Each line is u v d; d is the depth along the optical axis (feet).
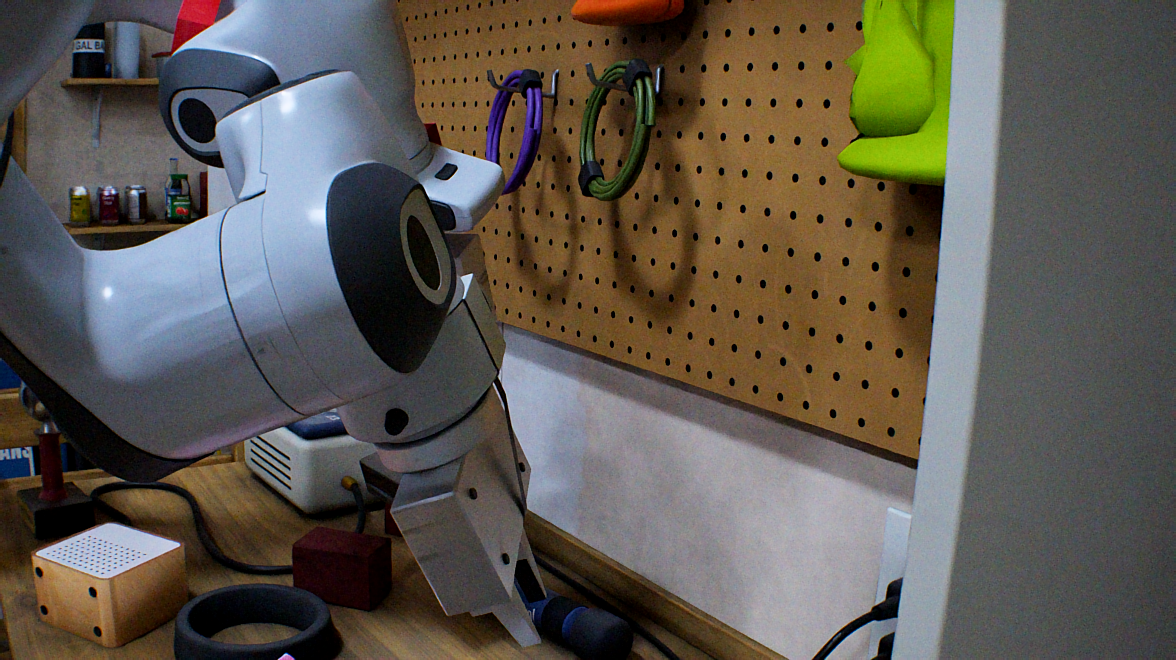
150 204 11.231
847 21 2.149
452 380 1.693
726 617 2.732
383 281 1.312
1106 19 0.872
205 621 2.663
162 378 1.307
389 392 1.662
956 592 0.879
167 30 2.511
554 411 3.364
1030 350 0.877
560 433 3.344
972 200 0.823
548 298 3.208
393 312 1.325
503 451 1.978
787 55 2.305
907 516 2.187
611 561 3.115
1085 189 0.889
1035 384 0.891
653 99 2.454
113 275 1.346
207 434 1.374
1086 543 1.010
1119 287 0.956
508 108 3.327
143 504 3.608
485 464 1.851
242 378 1.314
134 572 2.608
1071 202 0.878
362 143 1.523
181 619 2.545
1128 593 1.102
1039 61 0.817
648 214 2.771
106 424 1.330
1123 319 0.971
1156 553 1.128
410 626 2.837
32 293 1.173
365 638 2.748
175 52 2.153
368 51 2.060
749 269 2.468
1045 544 0.957
